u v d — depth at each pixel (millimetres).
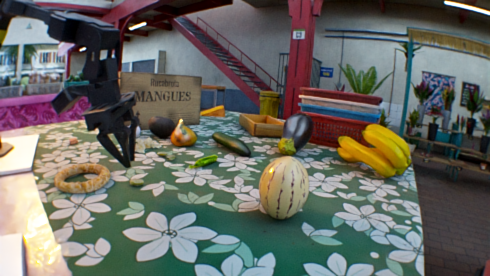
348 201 407
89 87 306
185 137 665
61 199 295
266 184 313
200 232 286
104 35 280
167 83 885
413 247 262
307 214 354
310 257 252
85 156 500
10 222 199
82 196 320
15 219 210
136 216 299
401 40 5216
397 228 313
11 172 323
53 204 276
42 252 180
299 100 3686
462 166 2763
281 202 303
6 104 1365
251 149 717
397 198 424
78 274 171
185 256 237
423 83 3540
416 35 2841
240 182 461
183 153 611
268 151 711
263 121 1202
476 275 525
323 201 402
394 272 218
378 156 532
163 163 520
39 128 726
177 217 313
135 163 499
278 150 733
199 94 1027
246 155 622
